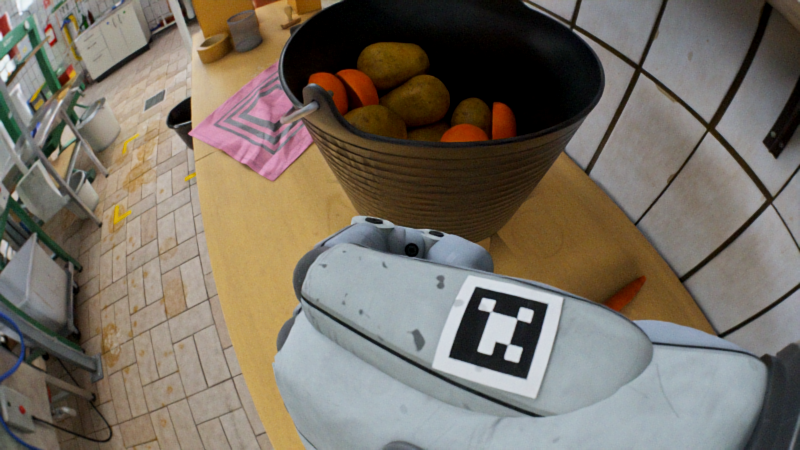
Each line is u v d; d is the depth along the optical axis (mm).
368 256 51
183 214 1491
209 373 1070
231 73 688
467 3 396
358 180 295
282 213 454
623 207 476
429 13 413
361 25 392
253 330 360
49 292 880
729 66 216
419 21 420
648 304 373
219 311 1218
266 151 519
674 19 252
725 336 335
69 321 958
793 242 197
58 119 1229
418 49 397
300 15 873
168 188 1594
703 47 237
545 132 216
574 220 448
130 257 1341
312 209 458
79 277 1248
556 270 405
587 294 386
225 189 481
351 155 254
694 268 377
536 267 408
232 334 356
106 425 839
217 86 658
